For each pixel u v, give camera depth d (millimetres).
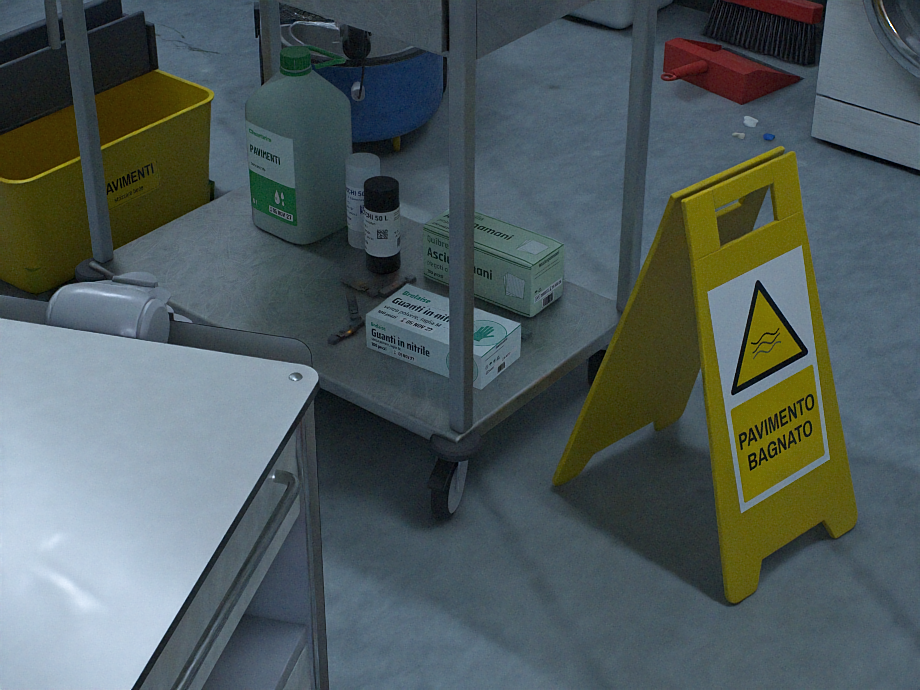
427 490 2746
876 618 2495
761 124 3875
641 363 2640
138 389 1425
